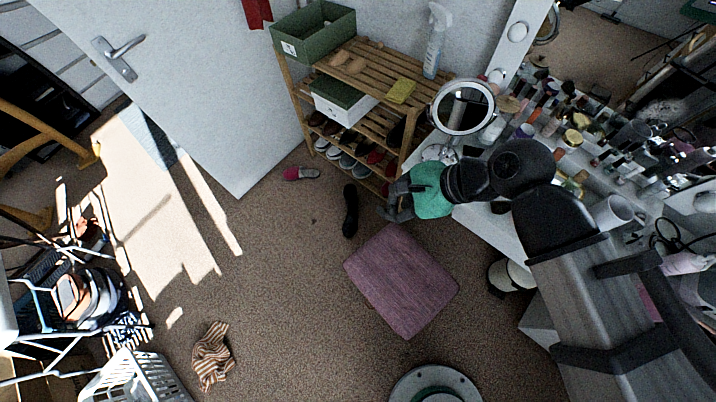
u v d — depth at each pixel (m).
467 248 1.357
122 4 0.579
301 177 1.598
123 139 1.923
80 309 1.086
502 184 0.247
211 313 1.284
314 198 1.546
